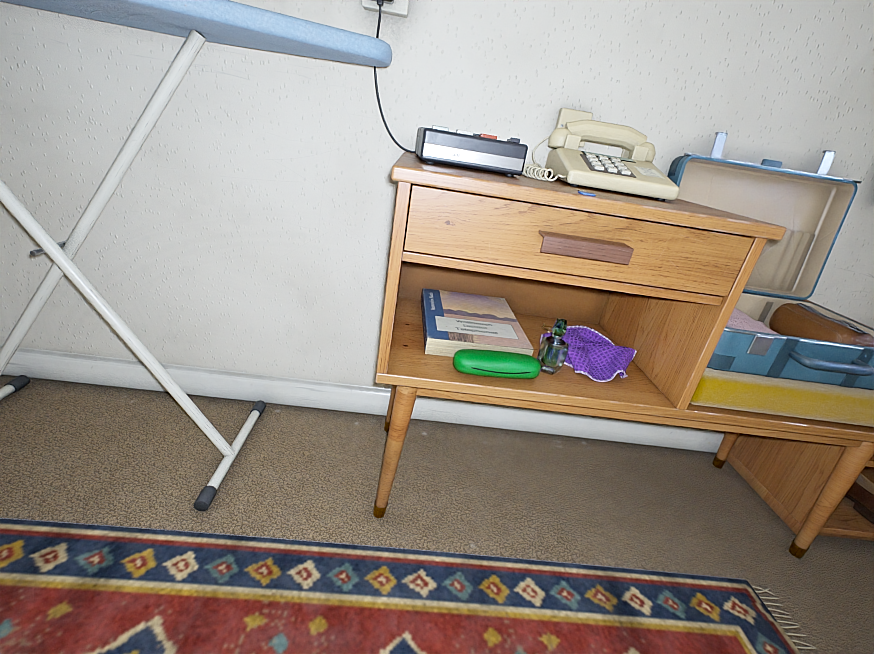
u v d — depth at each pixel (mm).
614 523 989
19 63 861
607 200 600
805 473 1044
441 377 736
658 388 822
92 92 884
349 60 717
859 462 865
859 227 1042
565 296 1063
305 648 661
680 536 986
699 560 933
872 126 951
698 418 773
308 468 996
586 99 912
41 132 911
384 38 858
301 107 904
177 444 1002
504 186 587
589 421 1239
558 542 916
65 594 680
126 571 724
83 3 622
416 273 1028
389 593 756
